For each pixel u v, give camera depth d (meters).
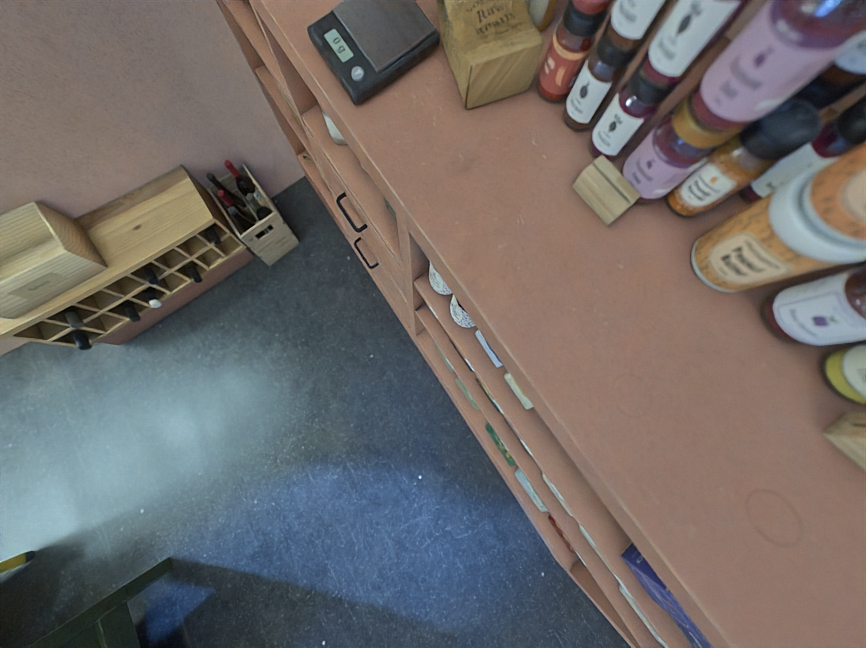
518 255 0.394
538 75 0.462
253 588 1.124
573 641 1.091
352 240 1.284
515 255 0.394
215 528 1.169
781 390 0.355
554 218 0.407
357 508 1.181
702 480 0.332
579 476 0.563
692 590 0.310
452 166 0.426
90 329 1.165
